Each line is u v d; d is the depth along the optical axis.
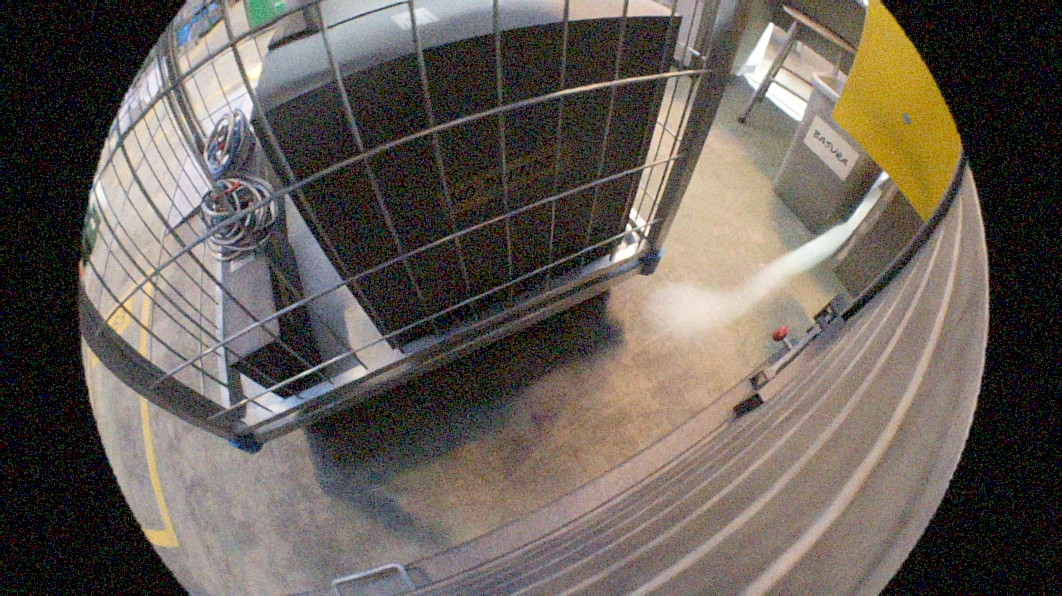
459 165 0.360
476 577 0.433
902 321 0.217
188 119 0.531
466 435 0.673
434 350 0.551
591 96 0.366
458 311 0.574
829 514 0.091
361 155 0.259
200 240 0.222
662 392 0.718
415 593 0.461
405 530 0.577
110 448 0.483
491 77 0.296
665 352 0.761
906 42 0.230
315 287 0.628
